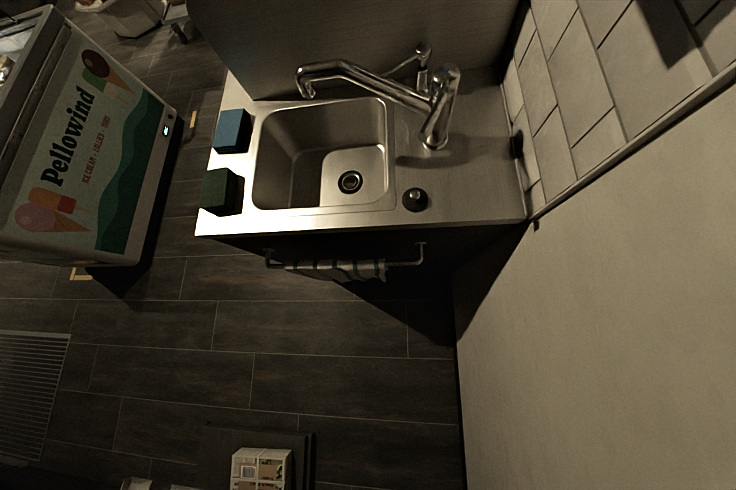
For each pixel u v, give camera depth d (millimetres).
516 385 522
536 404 439
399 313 1327
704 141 175
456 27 449
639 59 211
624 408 252
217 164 576
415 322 1301
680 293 196
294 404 1290
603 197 274
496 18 433
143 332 1547
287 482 1110
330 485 1165
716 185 169
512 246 521
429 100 394
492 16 430
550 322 389
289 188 691
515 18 434
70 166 1253
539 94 374
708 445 175
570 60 300
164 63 2253
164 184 1804
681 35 177
